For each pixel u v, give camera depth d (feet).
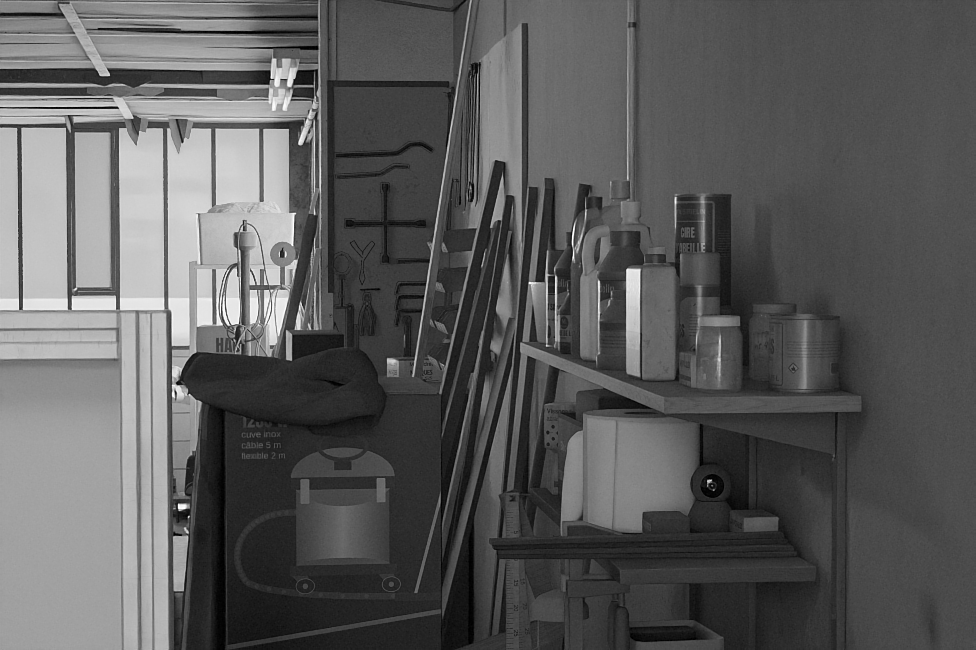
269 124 50.997
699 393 10.284
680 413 10.053
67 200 50.639
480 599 27.963
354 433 14.165
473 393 23.783
